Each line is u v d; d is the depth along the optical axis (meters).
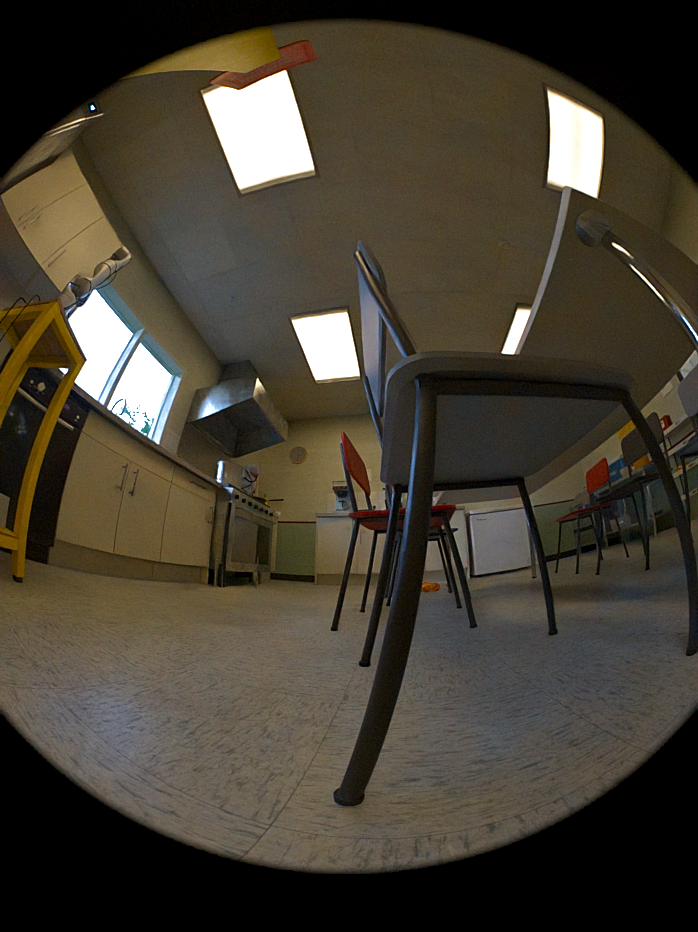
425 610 1.126
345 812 0.056
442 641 0.599
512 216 1.460
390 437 0.408
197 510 1.928
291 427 4.671
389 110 0.750
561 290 0.391
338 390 3.981
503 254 1.852
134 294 1.715
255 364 3.413
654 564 0.600
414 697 0.297
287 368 3.515
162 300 2.107
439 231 1.762
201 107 0.504
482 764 0.099
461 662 0.421
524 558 2.669
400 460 0.487
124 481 1.247
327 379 3.725
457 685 0.315
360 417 4.547
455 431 0.386
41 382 0.676
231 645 0.532
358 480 1.185
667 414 1.584
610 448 2.764
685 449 0.461
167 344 2.281
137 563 1.285
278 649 0.558
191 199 1.334
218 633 0.617
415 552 0.187
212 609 0.946
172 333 2.338
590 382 0.255
